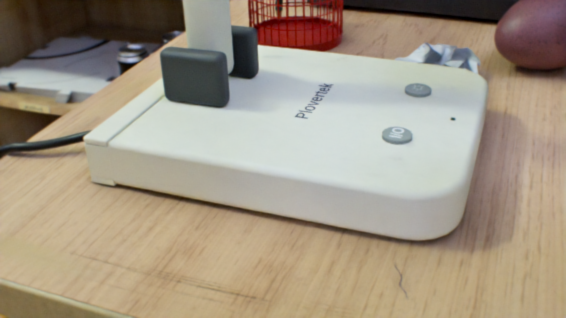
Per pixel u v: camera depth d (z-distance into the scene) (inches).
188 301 10.90
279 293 11.01
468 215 12.79
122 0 68.49
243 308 10.72
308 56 17.20
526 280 11.06
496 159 14.64
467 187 12.30
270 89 15.42
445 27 22.57
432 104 14.48
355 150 12.77
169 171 13.19
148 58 20.72
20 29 61.60
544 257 11.57
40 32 64.36
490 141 15.37
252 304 10.79
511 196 13.32
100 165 13.83
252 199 12.77
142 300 10.94
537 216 12.68
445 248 11.91
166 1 66.64
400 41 21.42
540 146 15.10
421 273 11.33
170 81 14.63
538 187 13.58
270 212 12.81
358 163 12.34
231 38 15.24
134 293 11.10
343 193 11.92
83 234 12.61
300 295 10.95
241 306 10.76
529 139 15.41
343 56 17.14
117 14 69.61
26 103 54.29
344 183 11.85
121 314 10.70
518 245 11.91
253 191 12.66
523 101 17.24
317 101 14.77
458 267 11.43
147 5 67.69
